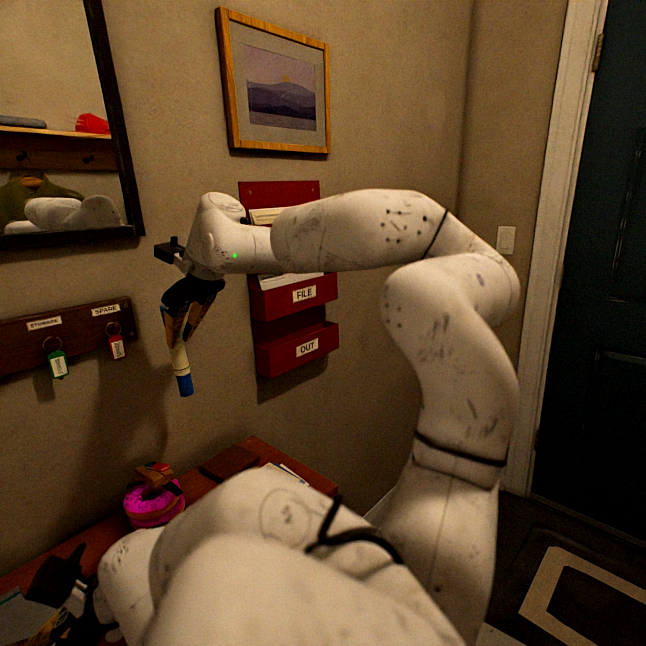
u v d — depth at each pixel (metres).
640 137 1.386
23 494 0.772
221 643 0.144
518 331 1.794
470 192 1.781
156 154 0.829
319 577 0.190
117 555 0.441
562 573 1.600
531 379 1.798
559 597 1.512
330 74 1.132
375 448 1.695
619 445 1.651
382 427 1.706
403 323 0.344
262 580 0.169
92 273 0.783
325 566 0.206
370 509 1.758
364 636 0.180
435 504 0.339
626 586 1.550
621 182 1.437
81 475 0.840
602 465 1.713
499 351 0.329
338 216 0.414
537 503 1.940
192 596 0.158
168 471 0.830
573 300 1.622
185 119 0.860
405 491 0.367
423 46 1.420
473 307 0.356
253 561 0.176
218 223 0.596
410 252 0.450
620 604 1.488
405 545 0.332
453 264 0.369
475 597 0.321
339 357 1.399
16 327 0.699
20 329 0.703
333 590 0.189
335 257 0.436
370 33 1.218
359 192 0.418
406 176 1.493
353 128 1.239
